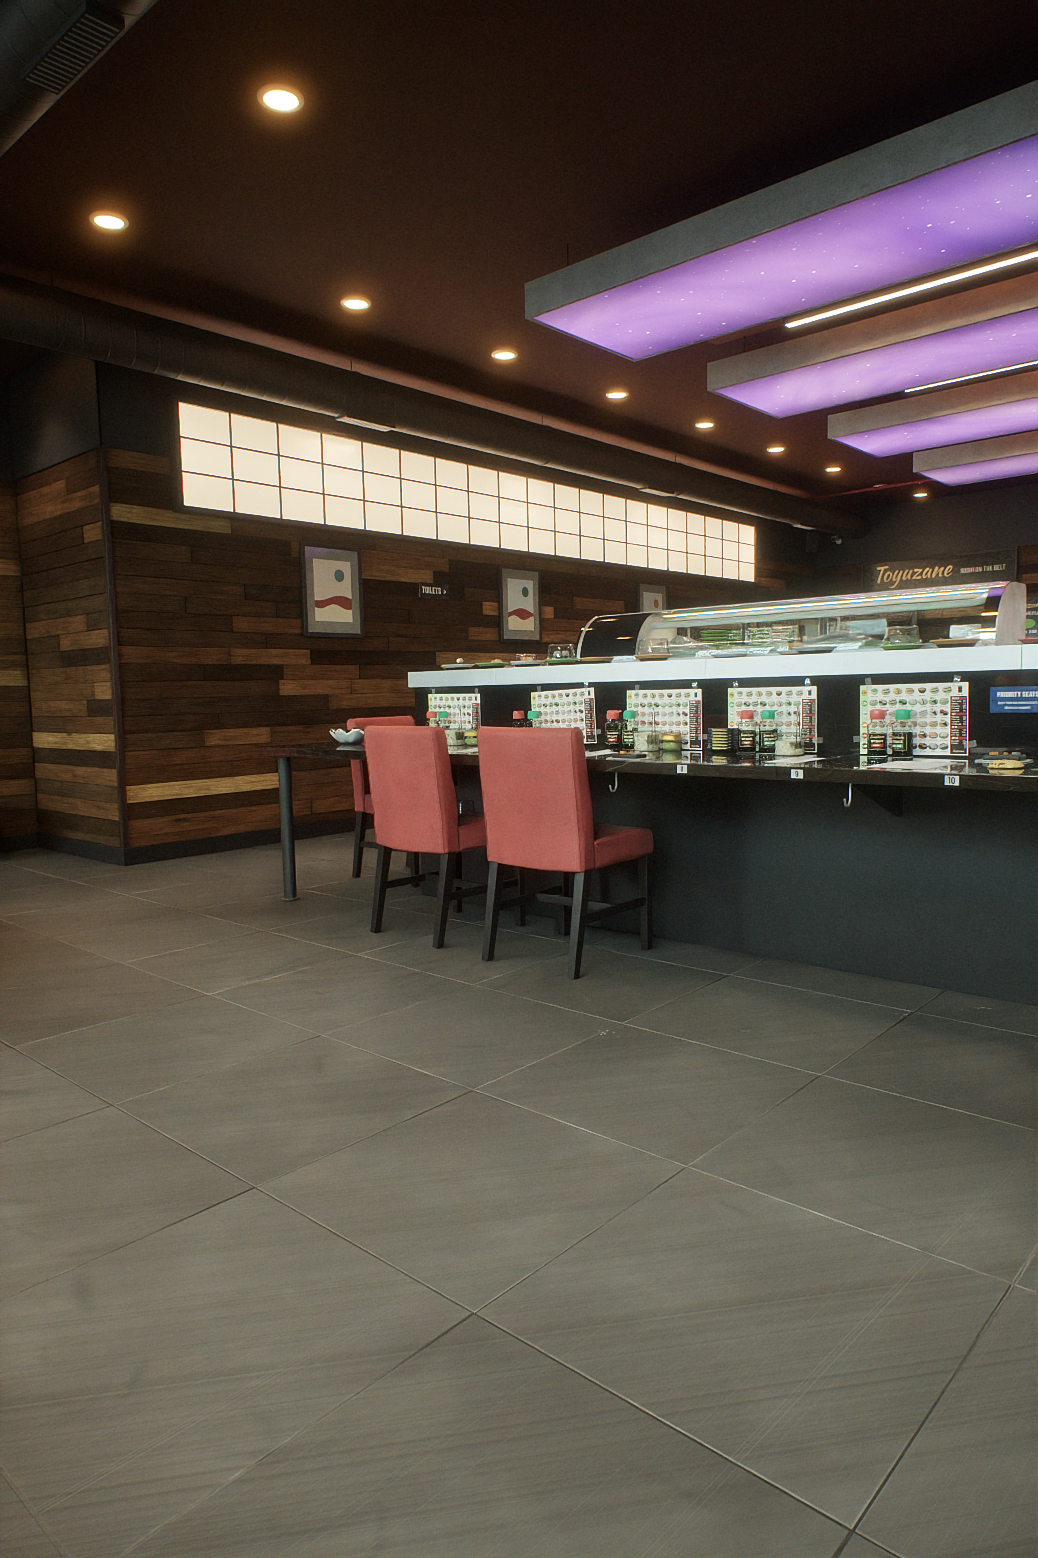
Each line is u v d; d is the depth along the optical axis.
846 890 3.238
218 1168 1.999
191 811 5.974
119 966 3.534
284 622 6.403
